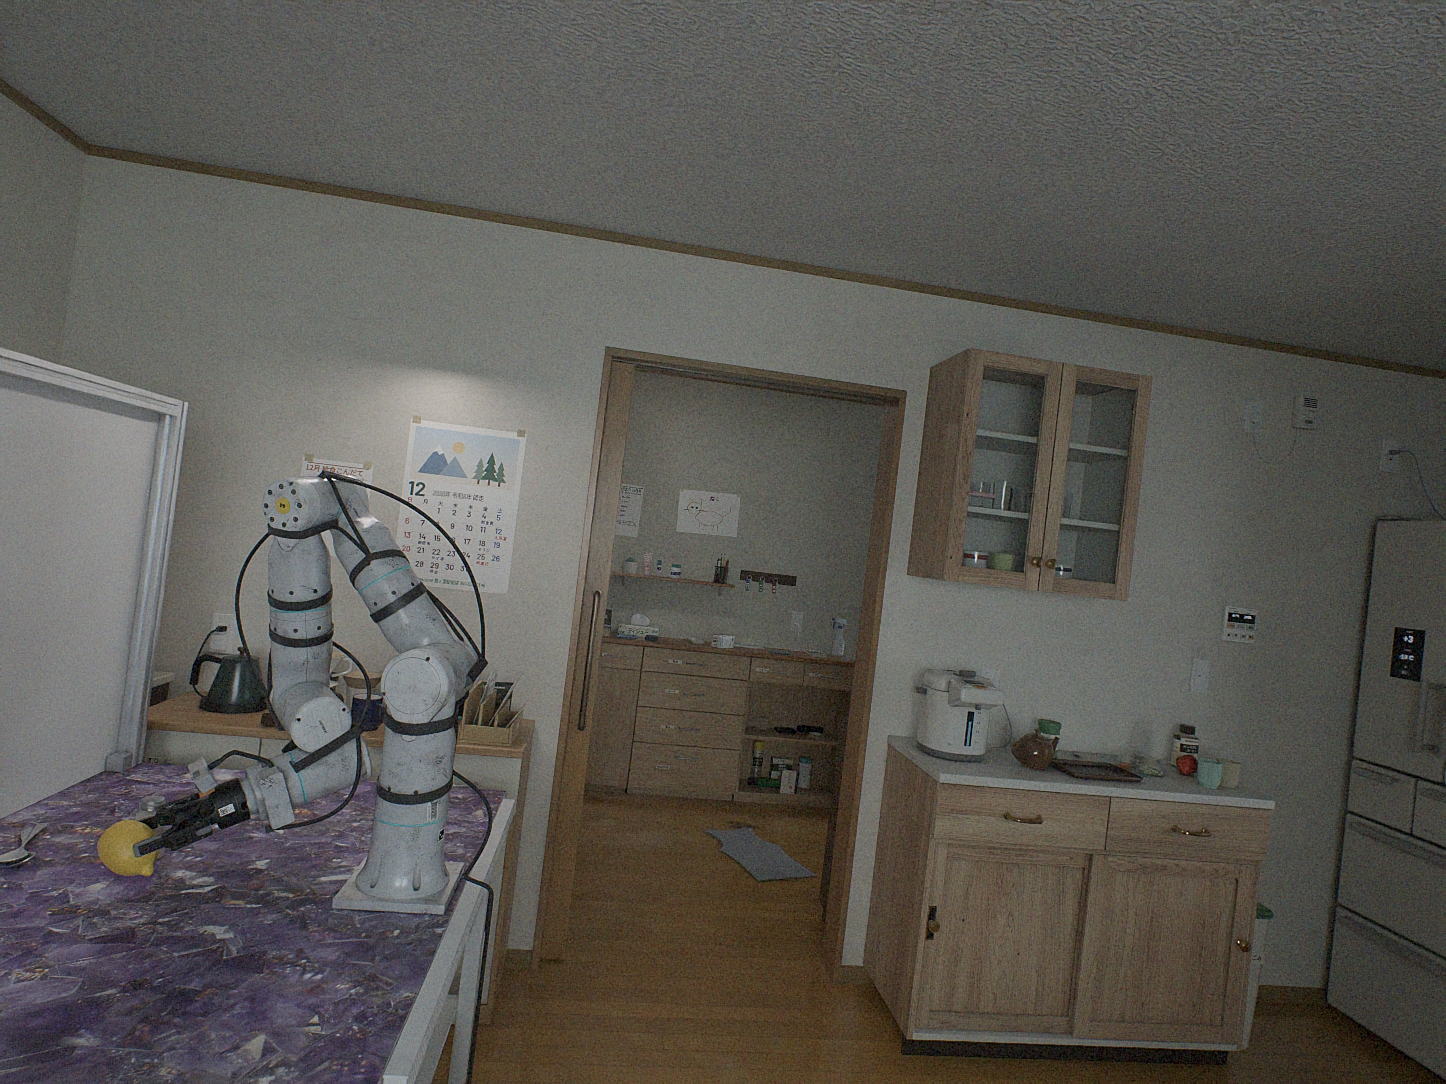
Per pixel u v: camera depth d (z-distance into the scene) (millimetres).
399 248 2588
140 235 2485
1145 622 2938
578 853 3617
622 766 4472
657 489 4781
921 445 2819
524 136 2078
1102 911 2470
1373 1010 2780
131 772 1905
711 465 4824
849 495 4939
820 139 1918
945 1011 2418
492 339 2627
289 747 1513
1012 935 2450
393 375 2586
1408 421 3084
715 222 2491
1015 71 1573
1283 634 3014
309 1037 1049
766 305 2749
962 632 2844
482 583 2621
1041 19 1419
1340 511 3045
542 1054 2224
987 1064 2417
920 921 2380
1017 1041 2421
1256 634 2998
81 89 2107
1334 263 2264
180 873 1445
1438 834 2639
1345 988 2888
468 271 2617
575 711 2710
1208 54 1459
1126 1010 2481
